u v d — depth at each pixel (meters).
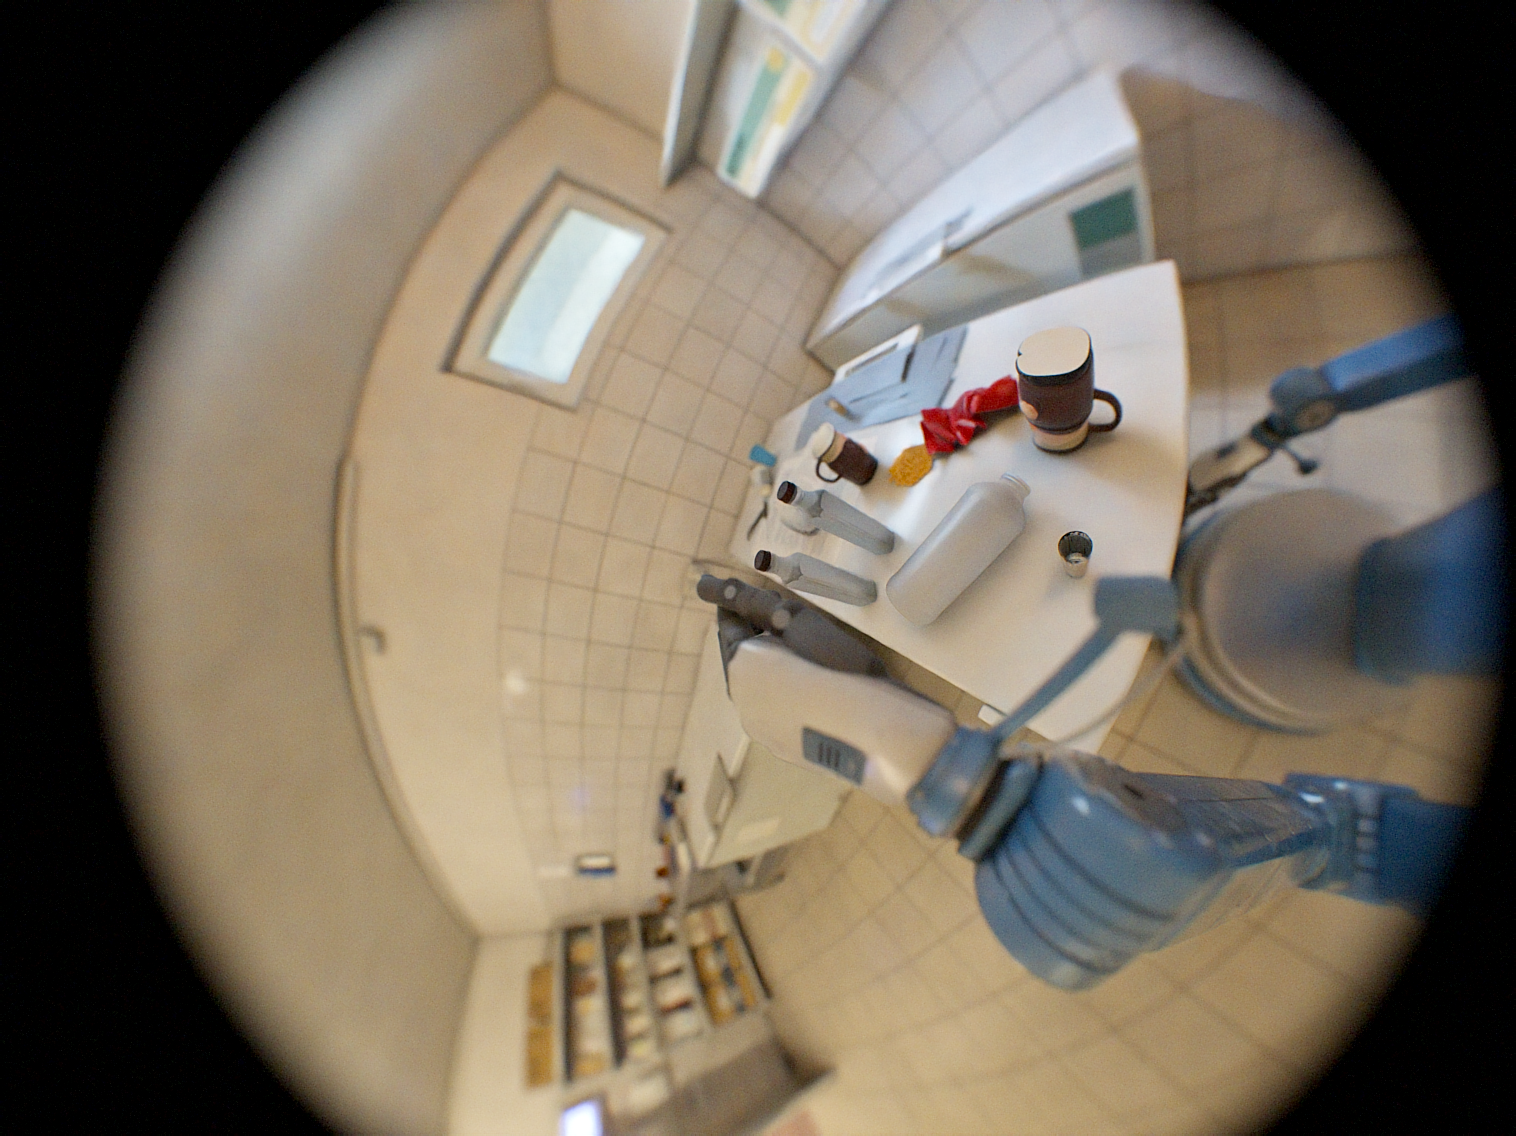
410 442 0.454
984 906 0.069
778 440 1.034
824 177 0.571
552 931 1.162
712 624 1.228
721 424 1.062
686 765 1.207
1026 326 0.276
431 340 0.384
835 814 1.355
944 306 0.636
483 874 0.830
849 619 0.504
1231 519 0.261
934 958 0.643
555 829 1.077
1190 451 0.424
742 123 0.312
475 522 0.667
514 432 0.663
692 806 1.045
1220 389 0.315
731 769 0.792
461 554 0.660
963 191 0.377
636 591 1.081
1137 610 0.055
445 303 0.361
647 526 1.034
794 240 0.879
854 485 0.573
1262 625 0.198
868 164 0.484
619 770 1.234
